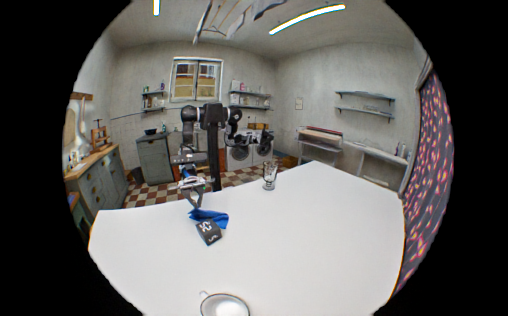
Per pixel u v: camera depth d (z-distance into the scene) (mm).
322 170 872
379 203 412
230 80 2556
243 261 252
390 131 1166
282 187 649
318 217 419
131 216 271
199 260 228
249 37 1851
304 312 82
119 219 216
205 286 153
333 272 181
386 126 1221
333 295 106
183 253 234
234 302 122
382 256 140
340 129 2028
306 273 202
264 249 296
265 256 272
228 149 2386
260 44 2154
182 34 1303
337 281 146
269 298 140
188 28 1178
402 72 593
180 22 917
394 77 799
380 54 830
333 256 235
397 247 122
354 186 621
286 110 3134
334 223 373
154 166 1597
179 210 408
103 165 605
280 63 2934
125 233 182
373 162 1518
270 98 3367
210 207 462
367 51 1035
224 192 578
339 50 1520
